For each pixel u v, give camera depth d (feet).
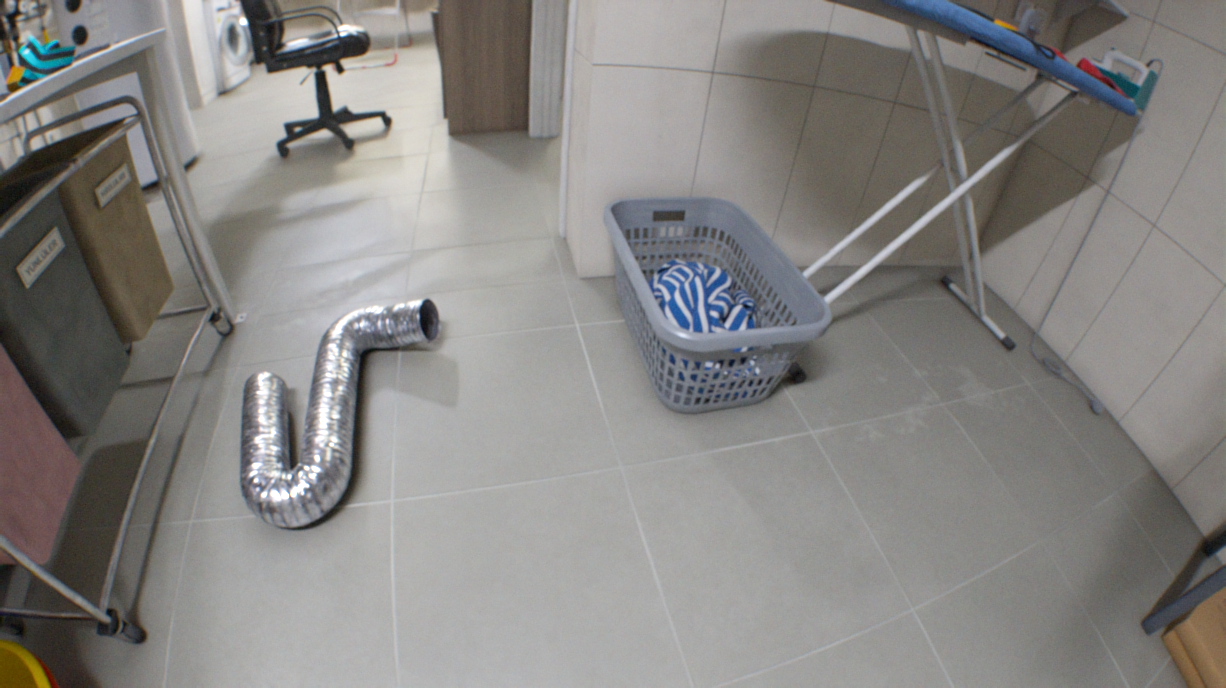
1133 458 3.936
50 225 1.577
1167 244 3.481
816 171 4.611
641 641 2.510
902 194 4.014
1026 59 2.422
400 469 3.063
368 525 2.750
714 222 4.517
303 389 3.405
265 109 8.692
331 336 3.364
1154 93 3.167
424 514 2.869
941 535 3.153
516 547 2.812
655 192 4.346
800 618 2.678
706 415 3.723
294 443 3.059
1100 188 4.115
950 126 3.276
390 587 2.509
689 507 3.150
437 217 5.395
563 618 2.550
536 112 7.260
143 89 2.221
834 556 2.988
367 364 3.673
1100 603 2.764
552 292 4.576
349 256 4.699
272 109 8.660
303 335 3.812
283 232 4.960
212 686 1.858
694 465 3.389
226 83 10.011
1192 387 3.400
